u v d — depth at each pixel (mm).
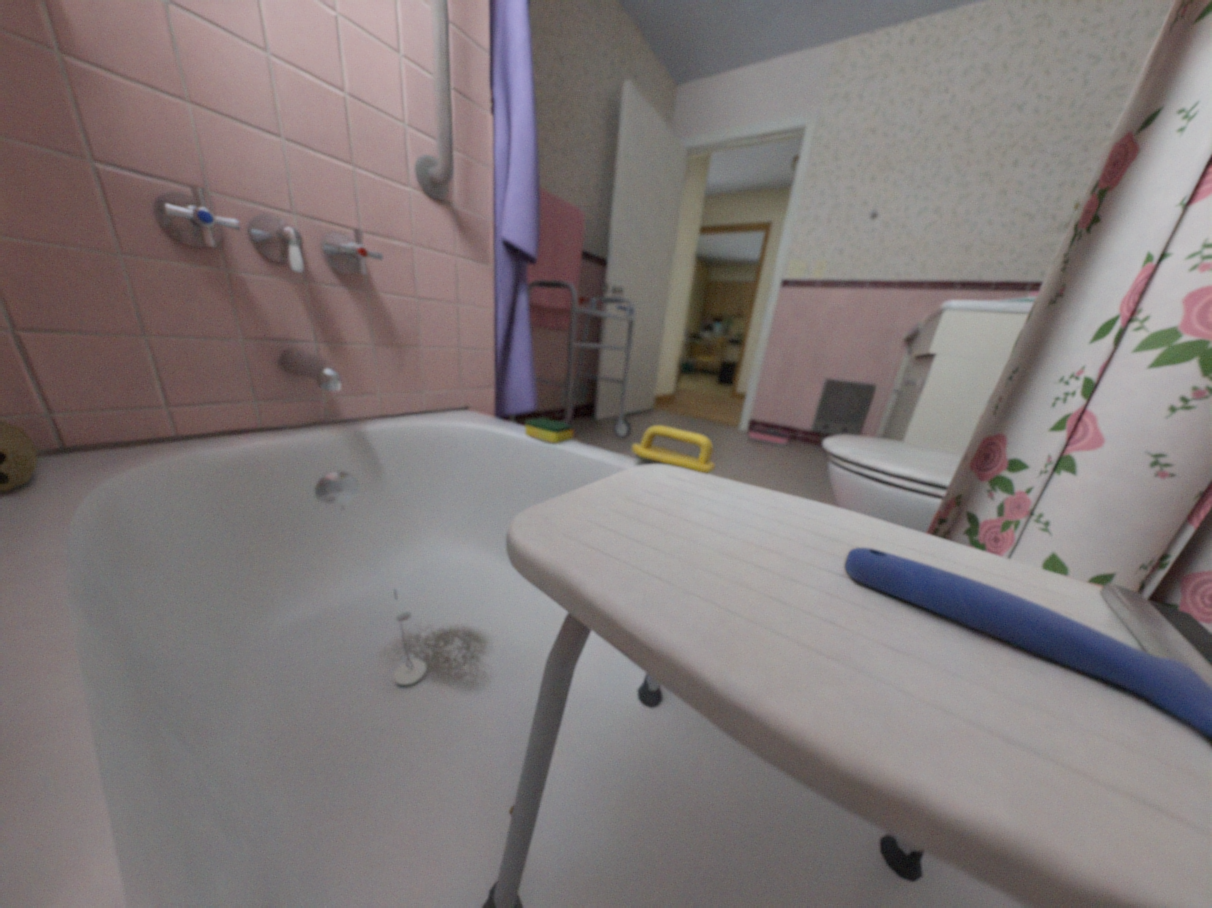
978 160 2063
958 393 1178
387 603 731
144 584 483
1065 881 116
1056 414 461
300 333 709
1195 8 391
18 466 408
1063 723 163
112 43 477
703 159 3410
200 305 597
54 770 185
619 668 646
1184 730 165
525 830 302
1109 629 230
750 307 4763
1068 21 1805
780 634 197
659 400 3967
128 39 485
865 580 242
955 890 412
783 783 499
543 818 438
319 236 694
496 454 885
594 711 569
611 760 506
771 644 190
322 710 528
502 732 526
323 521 728
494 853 404
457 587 799
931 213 2211
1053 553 458
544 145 2005
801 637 196
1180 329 375
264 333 668
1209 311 362
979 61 1983
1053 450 459
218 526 603
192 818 294
